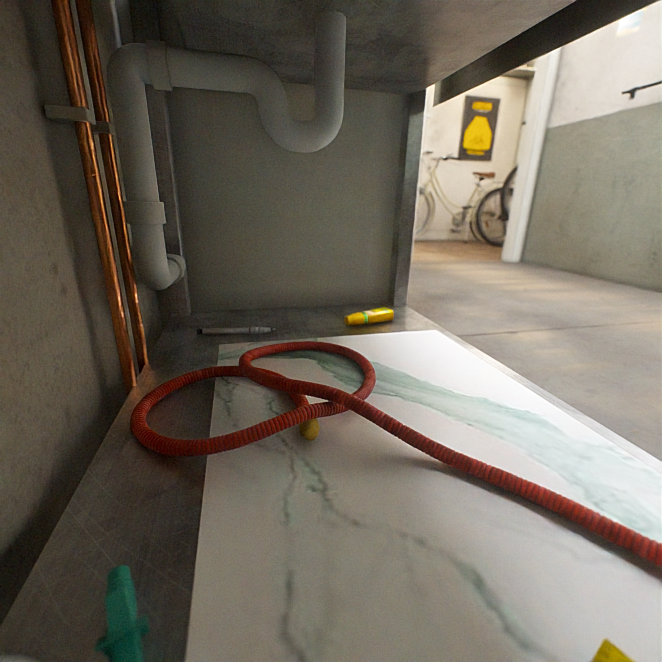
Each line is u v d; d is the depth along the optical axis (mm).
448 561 242
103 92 417
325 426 385
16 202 301
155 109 624
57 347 352
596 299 1840
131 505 285
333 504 285
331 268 855
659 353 1159
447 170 4493
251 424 385
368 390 433
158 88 403
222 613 208
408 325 729
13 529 271
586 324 1434
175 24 638
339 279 869
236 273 805
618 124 2209
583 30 415
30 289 313
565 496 299
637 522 276
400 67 569
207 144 710
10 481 271
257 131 724
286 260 823
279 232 799
